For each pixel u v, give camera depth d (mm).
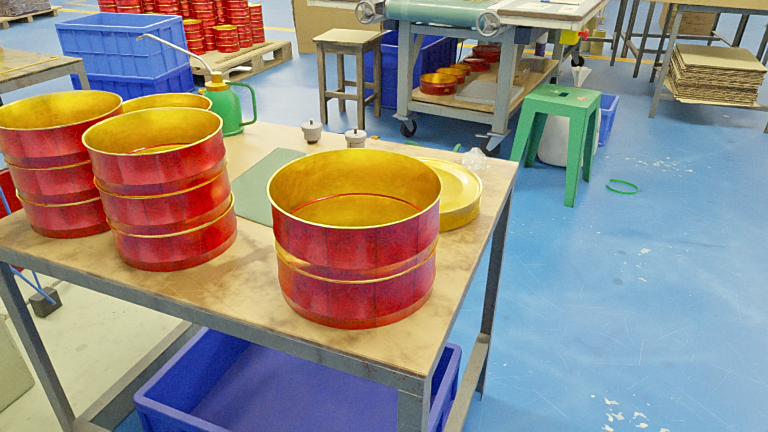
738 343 1499
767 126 2904
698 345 1492
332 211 753
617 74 3975
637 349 1478
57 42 4888
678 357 1452
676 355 1458
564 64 4231
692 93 2935
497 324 1566
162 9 3730
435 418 1049
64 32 3139
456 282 687
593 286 1726
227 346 1363
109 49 3130
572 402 1318
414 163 688
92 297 1530
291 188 687
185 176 654
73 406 1194
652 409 1300
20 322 864
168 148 791
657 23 5796
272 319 624
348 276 569
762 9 2603
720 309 1628
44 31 5329
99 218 778
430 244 605
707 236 1994
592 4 2066
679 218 2110
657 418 1277
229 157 1033
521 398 1328
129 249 695
